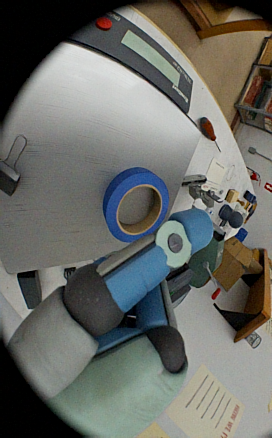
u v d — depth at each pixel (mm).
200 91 186
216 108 240
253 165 1657
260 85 1034
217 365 435
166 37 84
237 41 575
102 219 159
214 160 362
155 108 121
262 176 1585
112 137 110
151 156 161
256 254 1386
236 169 522
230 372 413
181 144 183
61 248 126
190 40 477
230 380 376
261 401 267
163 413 210
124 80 77
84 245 155
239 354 512
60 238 119
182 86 135
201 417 216
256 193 1682
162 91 119
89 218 143
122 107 96
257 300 726
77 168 100
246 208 1239
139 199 190
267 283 721
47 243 105
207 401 279
